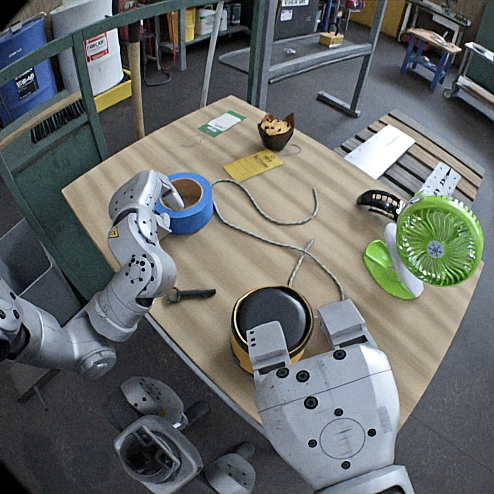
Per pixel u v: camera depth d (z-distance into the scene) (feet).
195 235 1.821
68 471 2.687
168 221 1.554
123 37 7.143
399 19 13.236
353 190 2.165
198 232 1.835
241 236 1.849
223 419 3.576
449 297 1.745
